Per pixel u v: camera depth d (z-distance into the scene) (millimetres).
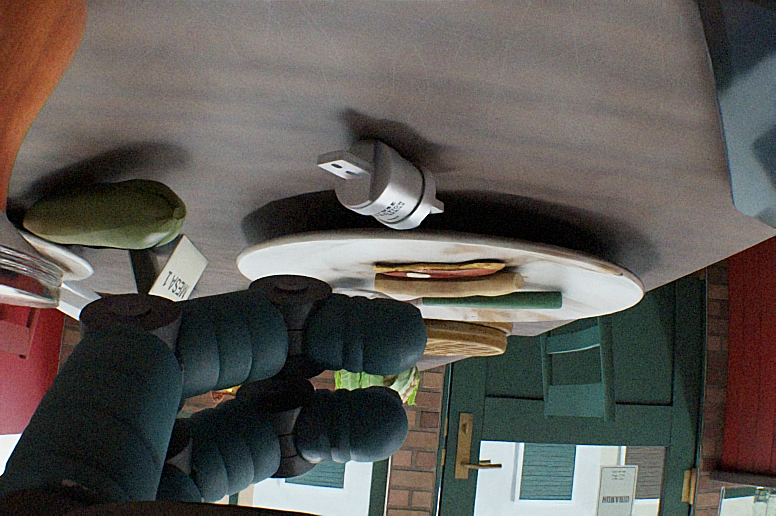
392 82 204
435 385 2091
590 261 320
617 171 256
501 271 413
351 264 443
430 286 433
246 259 389
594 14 154
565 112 211
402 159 252
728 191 260
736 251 349
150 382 66
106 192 298
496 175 277
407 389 1313
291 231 404
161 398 66
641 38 161
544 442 2085
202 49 191
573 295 454
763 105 152
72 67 204
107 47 190
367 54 188
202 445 83
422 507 2002
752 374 1972
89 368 64
